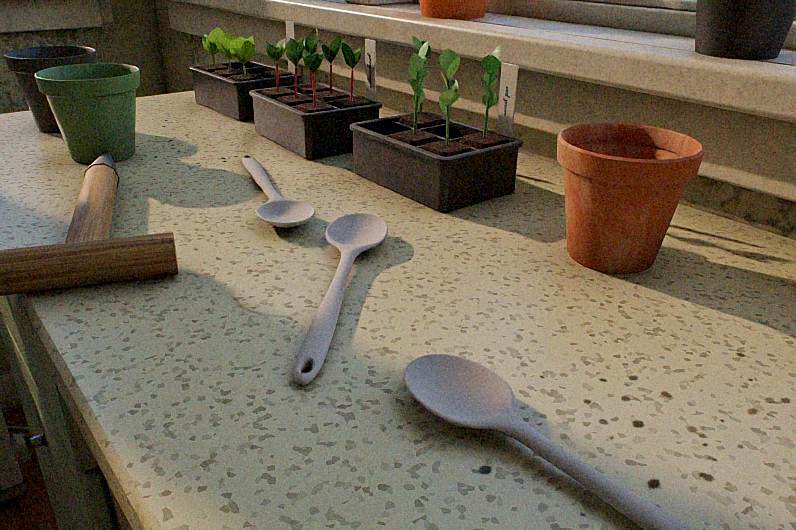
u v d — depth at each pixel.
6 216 0.514
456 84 0.517
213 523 0.248
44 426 0.711
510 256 0.460
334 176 0.609
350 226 0.485
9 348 0.830
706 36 0.494
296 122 0.649
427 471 0.273
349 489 0.264
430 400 0.304
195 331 0.368
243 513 0.252
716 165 0.512
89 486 0.558
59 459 0.669
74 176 0.600
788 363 0.347
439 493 0.263
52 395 0.552
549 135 0.654
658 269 0.444
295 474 0.271
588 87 0.584
